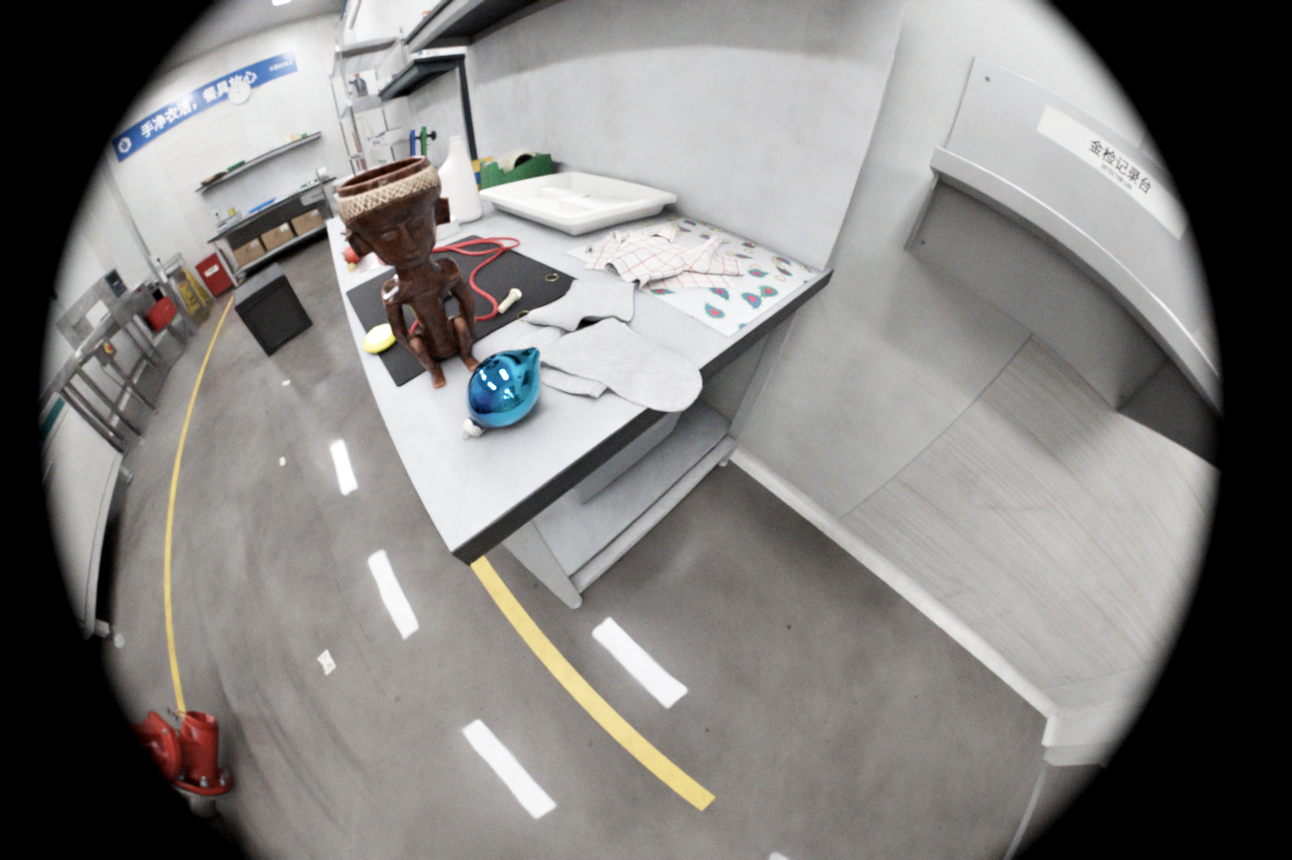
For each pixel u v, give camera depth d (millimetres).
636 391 300
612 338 330
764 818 433
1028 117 166
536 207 535
